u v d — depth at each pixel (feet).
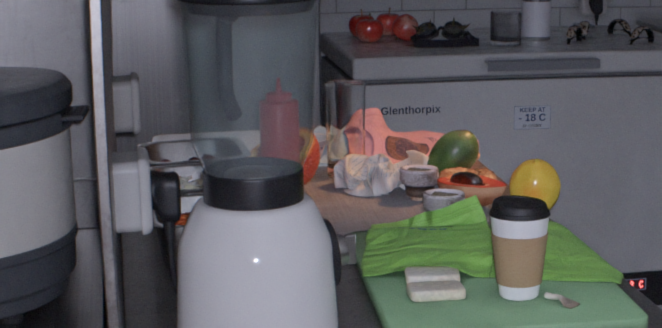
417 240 5.789
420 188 6.664
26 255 4.794
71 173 5.066
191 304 4.584
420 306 5.049
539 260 5.080
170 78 11.053
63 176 4.953
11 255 4.750
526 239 5.012
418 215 6.227
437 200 6.148
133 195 4.817
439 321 4.892
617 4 14.459
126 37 10.844
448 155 6.996
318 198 6.750
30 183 4.755
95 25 3.918
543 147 12.196
